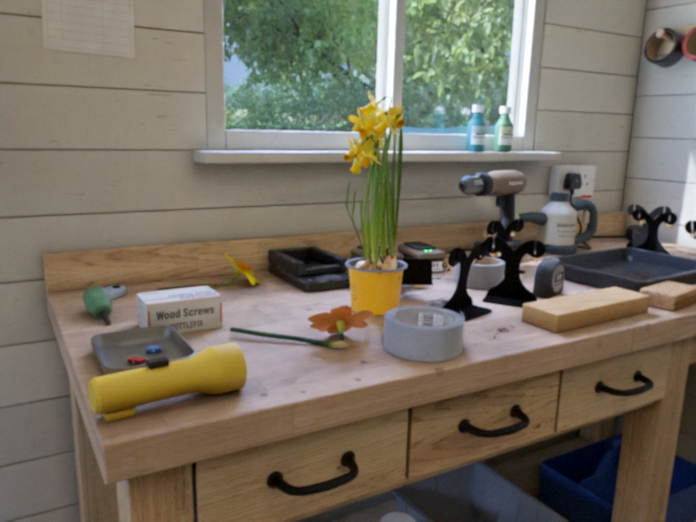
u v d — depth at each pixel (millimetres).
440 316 878
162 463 613
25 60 1016
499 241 1086
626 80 1773
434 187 1499
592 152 1761
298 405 682
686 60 1667
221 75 1188
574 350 909
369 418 776
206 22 1154
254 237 1286
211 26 1160
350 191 1381
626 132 1819
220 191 1229
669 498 1458
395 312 866
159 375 641
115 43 1078
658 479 1172
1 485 1131
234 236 1263
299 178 1311
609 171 1815
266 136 1259
